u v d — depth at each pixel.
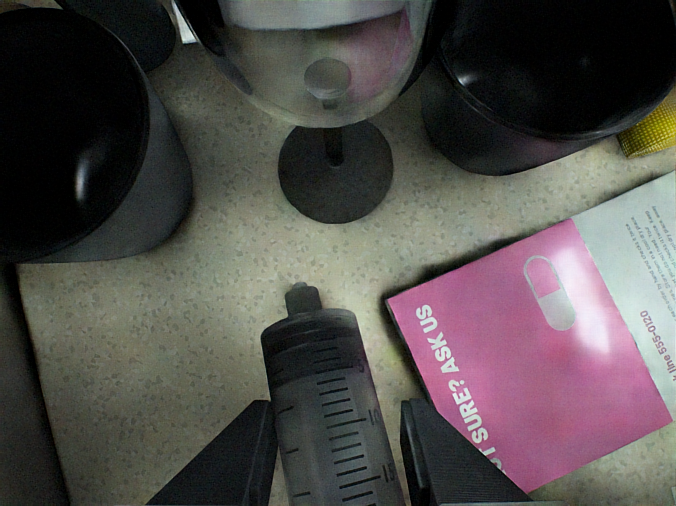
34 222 0.192
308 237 0.226
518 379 0.199
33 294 0.224
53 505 0.207
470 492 0.083
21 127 0.190
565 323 0.202
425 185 0.229
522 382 0.199
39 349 0.220
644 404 0.196
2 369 0.204
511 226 0.225
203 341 0.220
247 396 0.216
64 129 0.207
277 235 0.227
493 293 0.205
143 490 0.210
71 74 0.183
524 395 0.198
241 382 0.217
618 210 0.209
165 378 0.217
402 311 0.204
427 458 0.092
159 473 0.211
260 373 0.217
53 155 0.210
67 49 0.169
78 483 0.211
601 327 0.202
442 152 0.215
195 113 0.237
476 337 0.202
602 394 0.197
